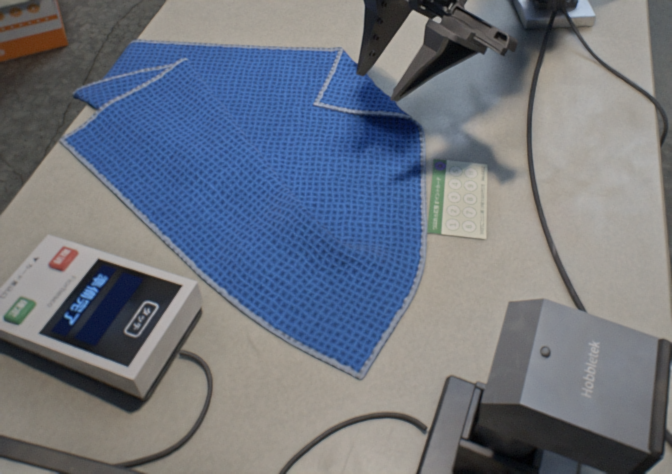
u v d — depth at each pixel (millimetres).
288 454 509
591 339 398
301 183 689
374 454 511
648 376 384
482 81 811
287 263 609
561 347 394
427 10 595
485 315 595
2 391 534
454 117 766
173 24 867
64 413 524
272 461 505
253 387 544
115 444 510
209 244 634
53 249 591
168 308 541
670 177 1812
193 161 690
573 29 857
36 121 1876
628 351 394
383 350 569
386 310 593
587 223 669
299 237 620
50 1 1988
